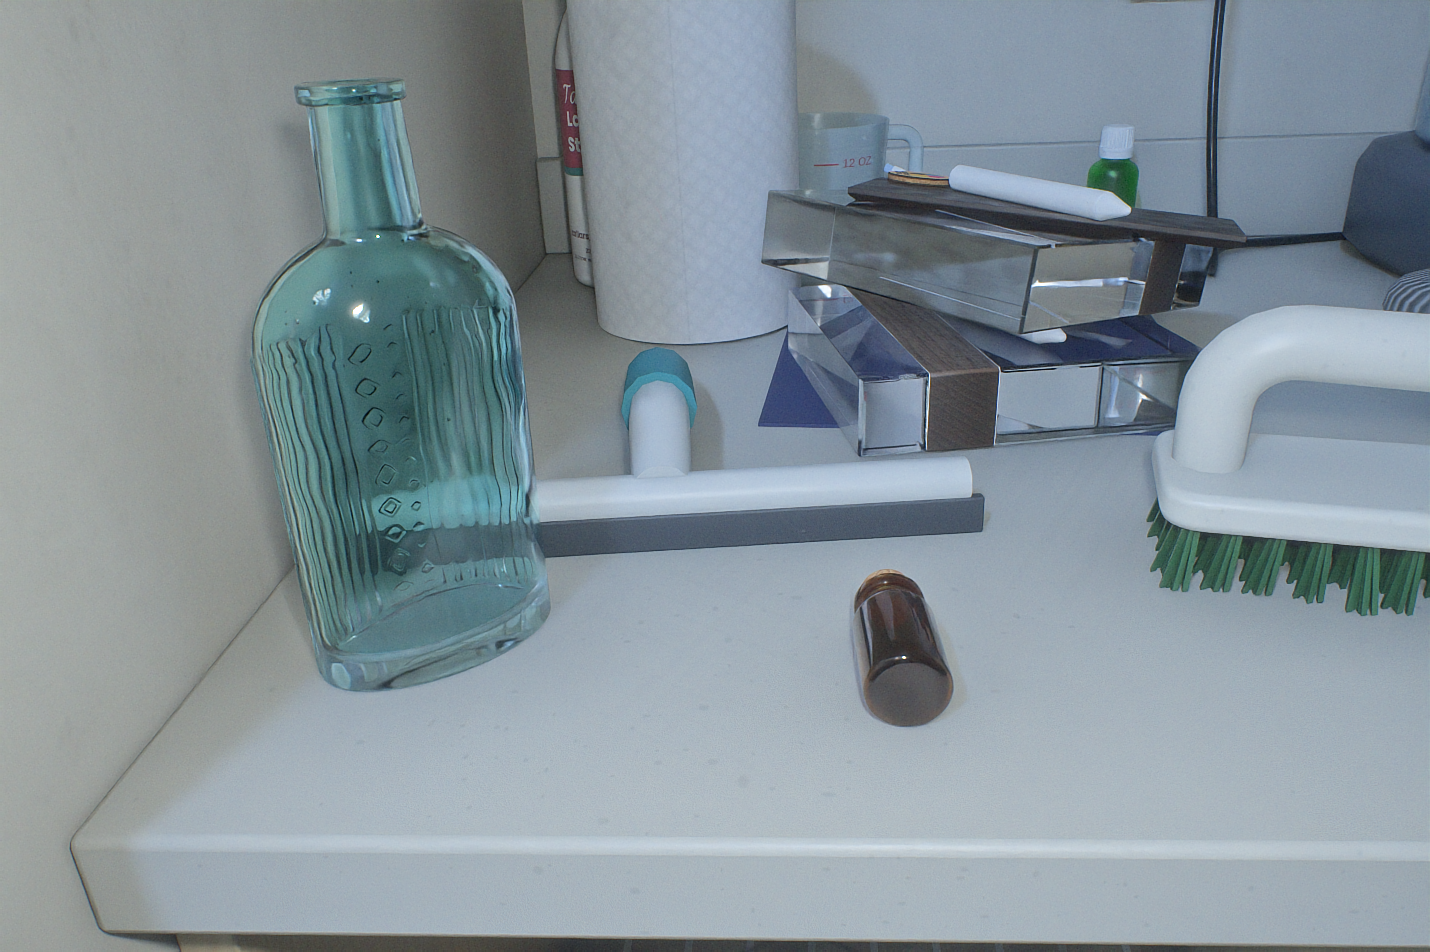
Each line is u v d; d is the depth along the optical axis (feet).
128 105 0.983
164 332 1.037
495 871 0.866
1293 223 2.613
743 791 0.900
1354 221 2.348
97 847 0.877
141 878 0.887
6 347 0.824
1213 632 1.088
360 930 0.900
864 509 1.276
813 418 1.638
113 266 0.958
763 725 0.978
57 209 0.884
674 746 0.956
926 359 1.511
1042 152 2.573
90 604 0.920
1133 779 0.896
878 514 1.280
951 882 0.848
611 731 0.978
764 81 1.866
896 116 2.604
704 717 0.992
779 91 1.901
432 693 1.041
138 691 0.988
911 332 1.626
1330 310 1.078
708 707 1.005
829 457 1.518
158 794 0.922
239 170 1.186
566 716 1.001
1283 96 2.545
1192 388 1.132
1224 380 1.105
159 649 1.022
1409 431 1.528
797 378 1.804
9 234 0.829
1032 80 2.556
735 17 1.795
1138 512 1.332
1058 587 1.178
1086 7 2.486
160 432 1.028
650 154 1.873
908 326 1.655
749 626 1.129
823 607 1.157
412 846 0.862
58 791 0.877
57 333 0.882
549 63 2.591
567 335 2.093
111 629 0.949
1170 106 2.566
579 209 2.333
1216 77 2.127
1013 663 1.052
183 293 1.071
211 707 1.033
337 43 1.457
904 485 1.271
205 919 0.903
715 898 0.867
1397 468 1.142
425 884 0.875
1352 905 0.839
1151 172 2.580
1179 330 1.984
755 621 1.137
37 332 0.859
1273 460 1.171
